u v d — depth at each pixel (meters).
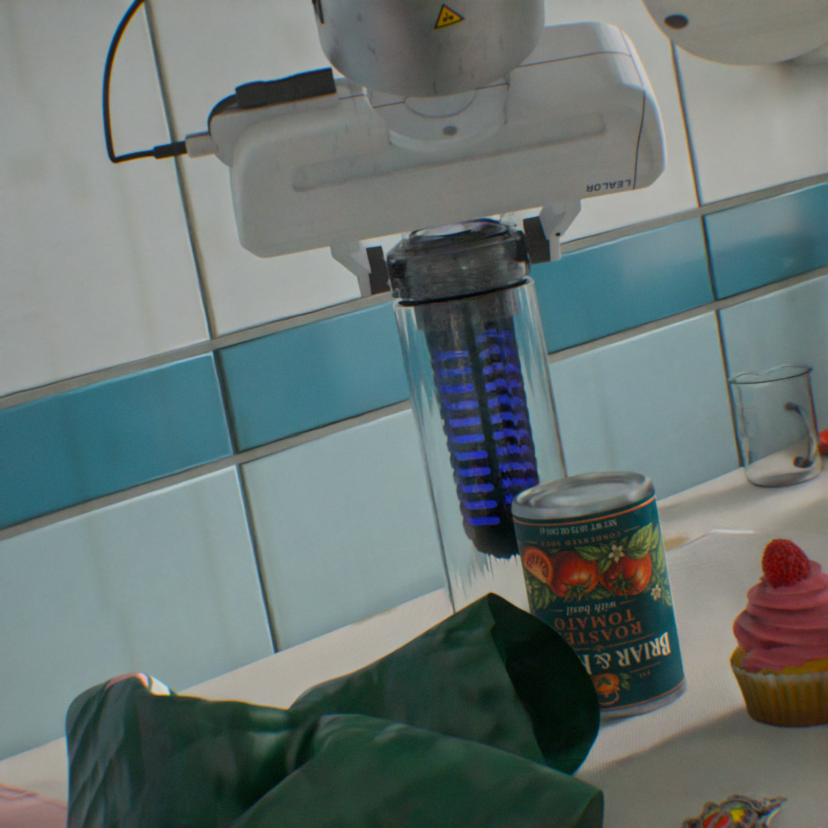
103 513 1.073
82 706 0.833
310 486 1.160
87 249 1.065
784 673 0.848
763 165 1.406
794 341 1.429
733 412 1.391
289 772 0.753
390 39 0.820
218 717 0.754
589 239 1.301
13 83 1.035
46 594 1.052
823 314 1.449
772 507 1.250
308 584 1.160
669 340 1.347
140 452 1.087
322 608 1.166
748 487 1.315
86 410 1.066
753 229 1.400
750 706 0.873
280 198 0.910
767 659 0.854
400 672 0.834
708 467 1.373
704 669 0.961
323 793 0.690
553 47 0.905
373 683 0.839
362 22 0.820
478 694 0.812
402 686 0.830
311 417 1.159
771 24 0.697
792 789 0.791
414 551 1.209
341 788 0.692
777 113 1.416
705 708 0.906
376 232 0.935
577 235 1.292
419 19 0.810
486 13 0.816
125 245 1.080
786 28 0.700
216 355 1.120
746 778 0.812
